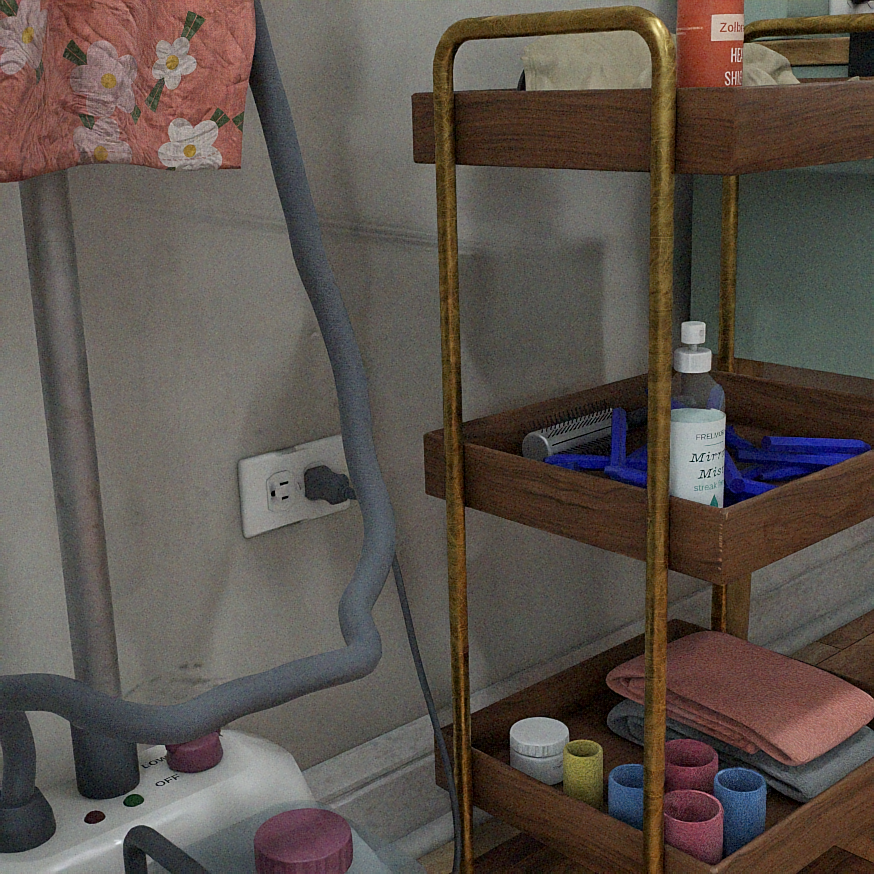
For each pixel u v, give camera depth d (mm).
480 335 1255
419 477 1234
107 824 887
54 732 1016
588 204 1327
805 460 1113
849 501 1005
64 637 1008
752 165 844
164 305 1016
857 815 1108
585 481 983
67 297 835
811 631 1733
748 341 1369
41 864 846
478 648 1332
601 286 1363
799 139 875
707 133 841
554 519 1016
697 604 1574
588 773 1110
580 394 1237
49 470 975
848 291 1271
